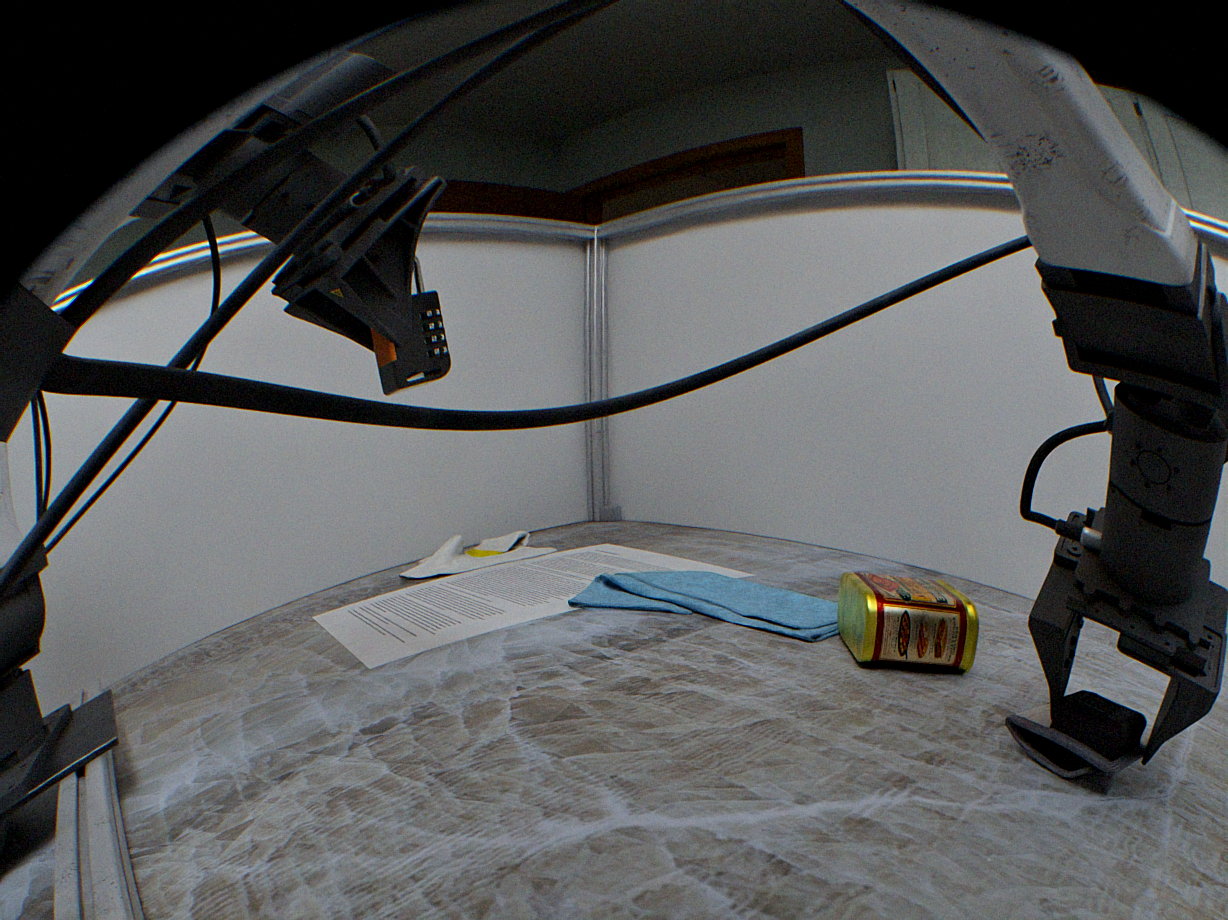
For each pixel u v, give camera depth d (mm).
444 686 443
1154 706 455
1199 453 171
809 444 801
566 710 400
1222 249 246
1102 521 286
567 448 994
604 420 985
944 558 768
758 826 299
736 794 320
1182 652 253
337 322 246
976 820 305
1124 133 53
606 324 871
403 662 494
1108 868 276
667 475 981
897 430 709
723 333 770
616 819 303
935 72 58
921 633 435
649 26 458
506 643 513
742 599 590
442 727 387
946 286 537
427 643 529
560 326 842
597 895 261
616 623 546
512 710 403
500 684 439
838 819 304
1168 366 151
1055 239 119
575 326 861
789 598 587
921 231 498
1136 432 187
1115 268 115
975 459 665
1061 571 308
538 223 658
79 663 543
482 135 1050
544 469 985
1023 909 254
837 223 553
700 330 787
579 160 1299
